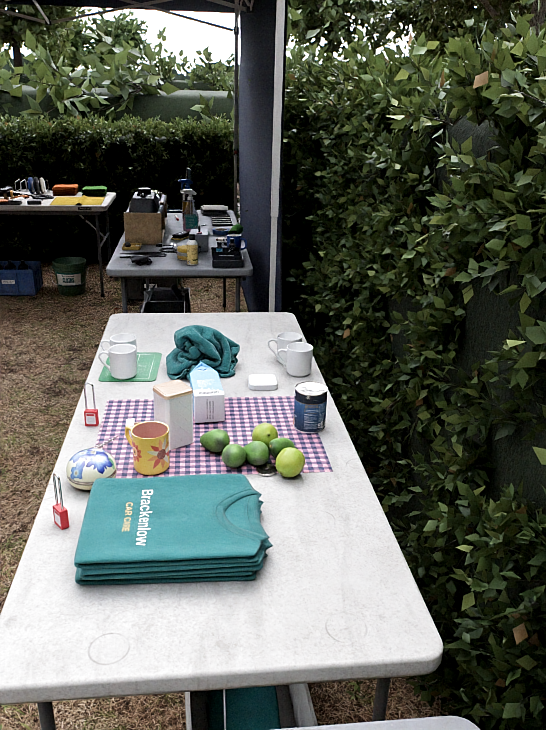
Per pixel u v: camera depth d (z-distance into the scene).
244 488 1.386
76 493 1.448
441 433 1.836
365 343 2.423
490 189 1.320
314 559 1.265
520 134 1.377
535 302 1.288
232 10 5.305
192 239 3.316
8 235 6.163
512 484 1.425
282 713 1.778
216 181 6.177
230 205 6.455
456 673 1.577
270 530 1.345
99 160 5.896
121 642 1.062
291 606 1.147
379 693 1.174
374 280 2.008
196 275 3.306
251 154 4.437
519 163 1.272
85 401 1.714
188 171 4.546
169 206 6.220
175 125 5.922
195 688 1.017
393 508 2.304
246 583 1.198
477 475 1.494
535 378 1.244
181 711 1.796
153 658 1.034
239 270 3.319
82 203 5.028
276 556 1.270
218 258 3.414
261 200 3.825
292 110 3.928
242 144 5.253
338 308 2.708
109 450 1.622
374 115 2.214
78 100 9.778
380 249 2.006
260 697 1.742
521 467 1.384
